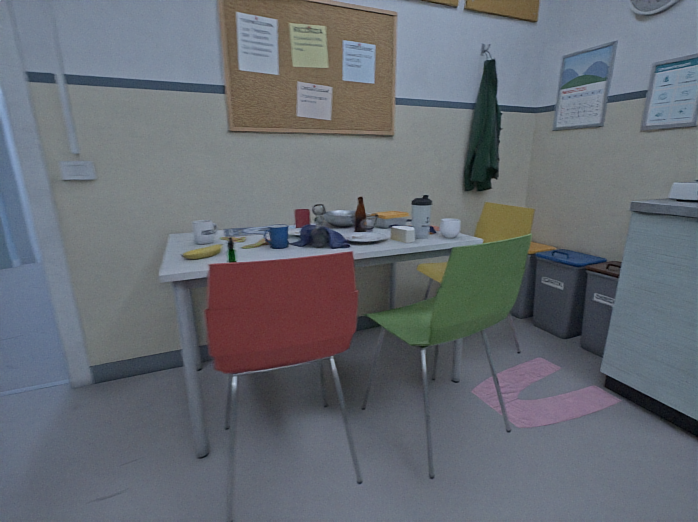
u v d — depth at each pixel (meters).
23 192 4.000
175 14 1.612
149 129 1.677
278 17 1.766
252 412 1.620
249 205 1.937
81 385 1.812
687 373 1.415
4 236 3.826
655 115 1.914
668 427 1.511
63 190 1.604
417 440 1.450
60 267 1.659
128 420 1.575
